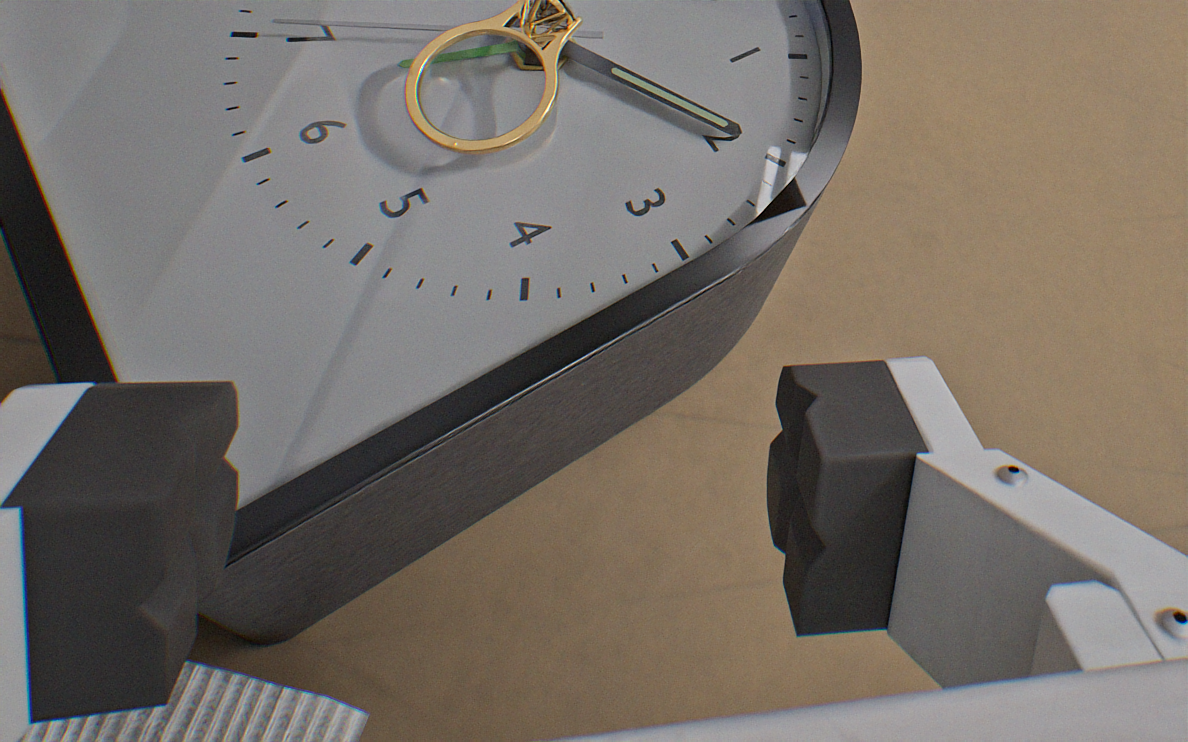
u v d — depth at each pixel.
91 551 0.073
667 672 0.153
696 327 0.150
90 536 0.073
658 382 0.161
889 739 0.053
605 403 0.151
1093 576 0.078
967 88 0.242
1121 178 0.237
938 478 0.088
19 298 0.161
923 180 0.222
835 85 0.165
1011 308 0.208
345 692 0.142
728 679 0.155
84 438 0.078
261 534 0.109
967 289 0.208
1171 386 0.206
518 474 0.152
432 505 0.137
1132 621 0.072
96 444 0.078
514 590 0.155
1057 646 0.071
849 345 0.193
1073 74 0.254
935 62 0.244
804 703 0.156
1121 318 0.213
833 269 0.203
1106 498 0.188
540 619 0.153
